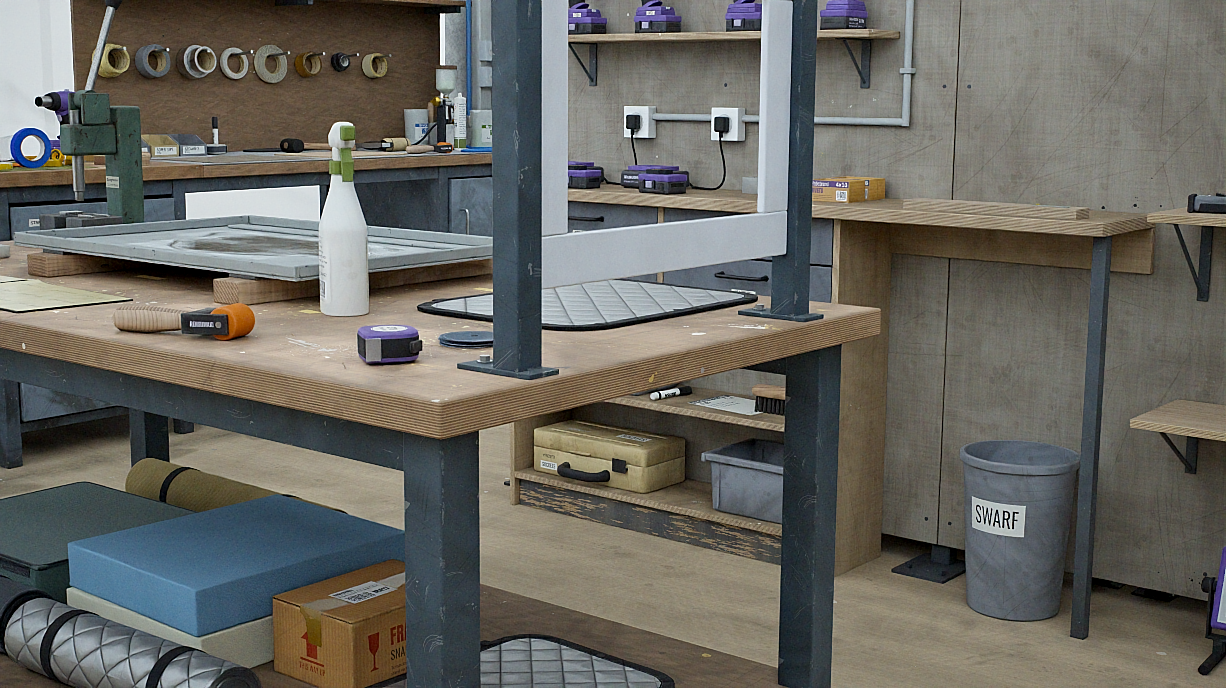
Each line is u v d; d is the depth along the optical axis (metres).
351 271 2.125
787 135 2.090
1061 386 3.550
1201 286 3.317
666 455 4.153
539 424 4.398
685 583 3.683
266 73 6.129
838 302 3.609
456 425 1.587
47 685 2.306
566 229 1.756
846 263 3.618
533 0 1.652
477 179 6.153
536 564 3.821
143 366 1.887
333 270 2.124
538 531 4.104
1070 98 3.455
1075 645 3.291
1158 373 3.404
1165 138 3.333
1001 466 3.366
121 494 3.034
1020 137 3.540
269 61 6.170
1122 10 3.358
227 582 2.330
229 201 6.581
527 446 4.368
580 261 1.781
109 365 1.933
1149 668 3.164
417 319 2.113
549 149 1.718
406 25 6.717
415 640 1.693
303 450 4.990
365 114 6.590
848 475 3.734
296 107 6.300
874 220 3.463
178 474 3.141
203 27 5.912
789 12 2.061
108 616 2.450
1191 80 3.284
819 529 2.262
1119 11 3.362
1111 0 3.370
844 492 3.728
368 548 2.535
